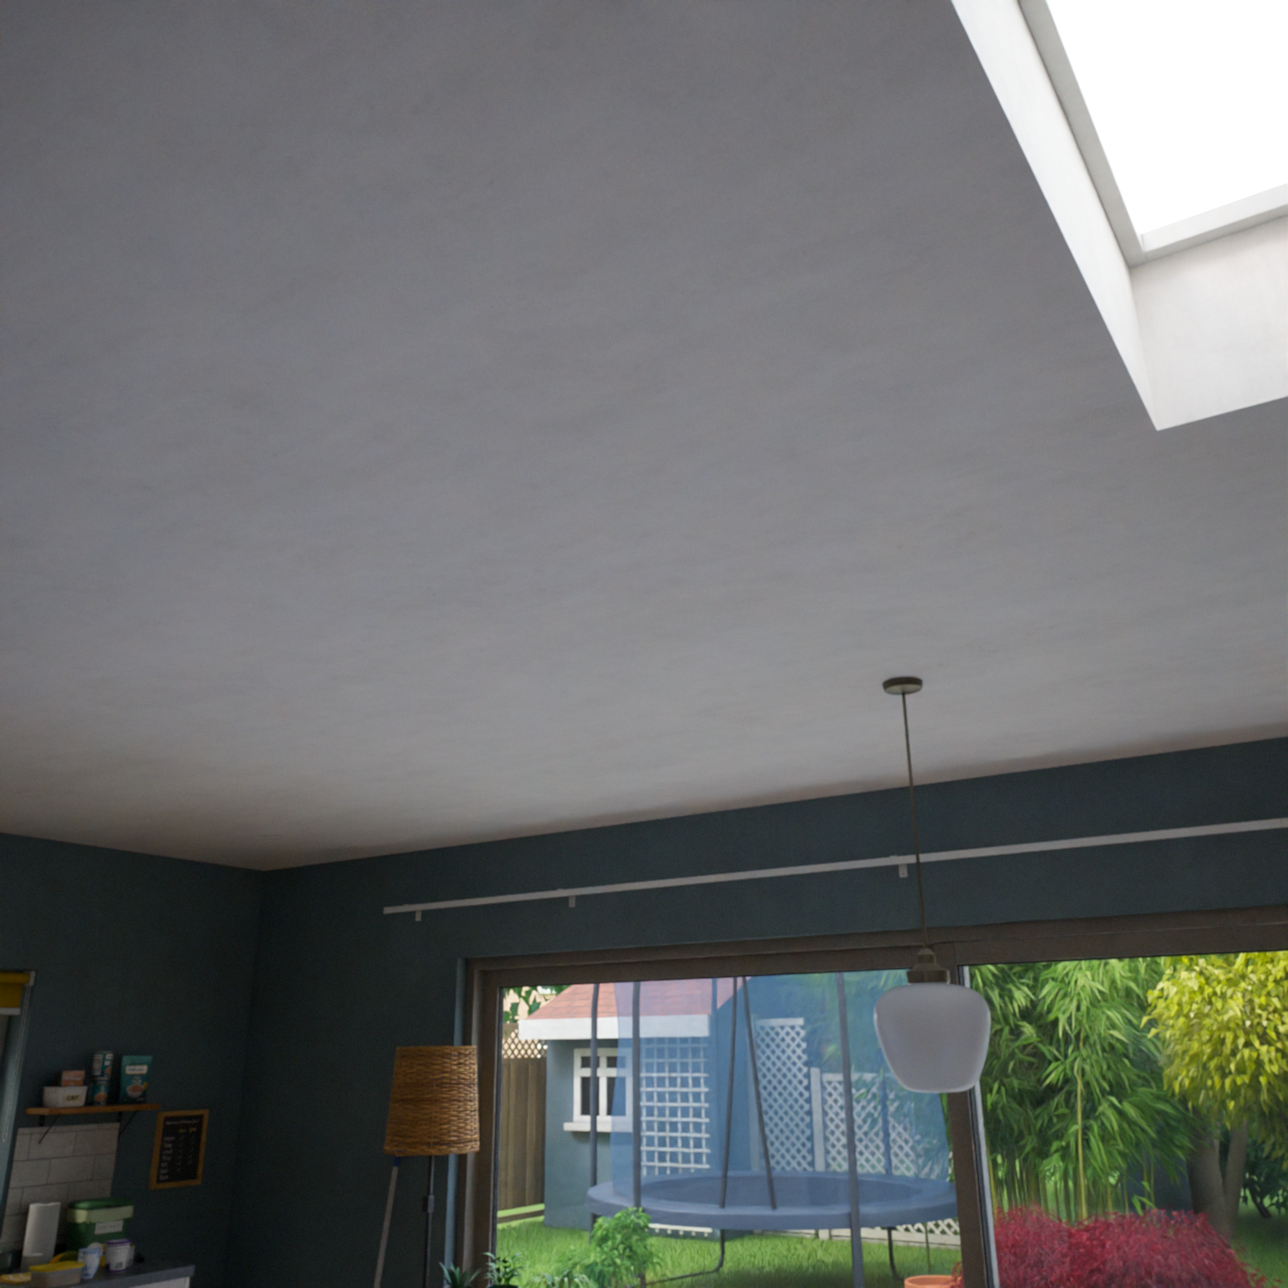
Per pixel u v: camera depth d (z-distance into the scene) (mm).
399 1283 4874
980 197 1316
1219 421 1792
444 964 5214
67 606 2482
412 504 2037
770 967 4499
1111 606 2538
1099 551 2257
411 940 5360
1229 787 3667
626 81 1154
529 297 1482
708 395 1707
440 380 1663
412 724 3393
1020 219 1351
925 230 1368
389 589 2408
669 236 1374
